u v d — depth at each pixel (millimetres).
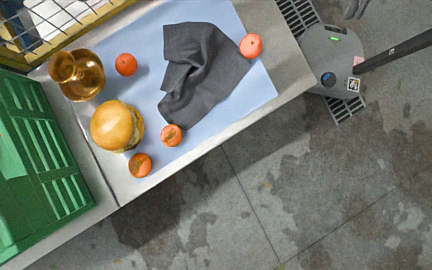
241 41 614
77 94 604
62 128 641
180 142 640
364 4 408
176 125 623
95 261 1345
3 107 481
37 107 587
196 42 647
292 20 1394
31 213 425
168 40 647
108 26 650
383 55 988
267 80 647
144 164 594
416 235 1361
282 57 651
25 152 478
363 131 1377
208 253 1351
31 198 440
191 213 1357
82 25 607
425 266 1356
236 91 645
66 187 563
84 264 1344
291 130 1375
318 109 1380
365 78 1387
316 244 1356
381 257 1356
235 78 645
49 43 595
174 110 637
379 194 1367
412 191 1369
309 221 1360
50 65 509
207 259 1350
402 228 1362
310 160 1370
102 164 639
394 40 1395
